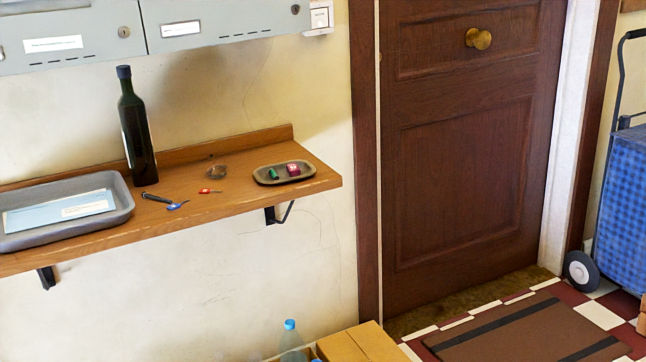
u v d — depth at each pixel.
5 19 1.096
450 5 1.893
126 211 1.256
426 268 2.277
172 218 1.291
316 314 1.969
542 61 2.155
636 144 2.017
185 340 1.776
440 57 1.955
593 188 2.376
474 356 2.079
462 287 2.409
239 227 1.717
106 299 1.614
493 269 2.454
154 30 1.217
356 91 1.708
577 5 2.085
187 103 1.517
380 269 2.024
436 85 1.983
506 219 2.383
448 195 2.194
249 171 1.493
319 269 1.905
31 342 1.564
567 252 2.431
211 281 1.741
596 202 2.418
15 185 1.391
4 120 1.346
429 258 2.263
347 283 1.980
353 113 1.737
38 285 1.517
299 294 1.906
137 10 1.190
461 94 2.044
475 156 2.183
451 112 2.052
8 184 1.388
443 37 1.929
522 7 2.034
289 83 1.623
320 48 1.626
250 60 1.550
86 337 1.629
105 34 1.179
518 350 2.095
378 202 1.914
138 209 1.338
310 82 1.650
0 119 1.341
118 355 1.693
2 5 1.090
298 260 1.855
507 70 2.097
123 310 1.649
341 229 1.886
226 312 1.805
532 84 2.174
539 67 2.159
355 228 1.910
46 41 1.138
